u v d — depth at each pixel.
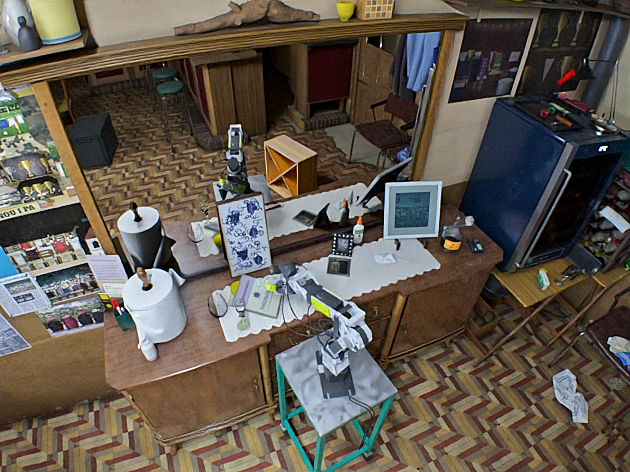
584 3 1.569
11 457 1.932
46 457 1.957
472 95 1.823
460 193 2.298
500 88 1.863
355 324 1.163
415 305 1.882
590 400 2.205
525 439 2.055
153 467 1.963
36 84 1.034
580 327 2.634
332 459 2.015
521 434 2.079
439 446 2.054
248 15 1.134
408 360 2.477
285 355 1.561
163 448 2.044
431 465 1.977
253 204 1.646
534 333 2.576
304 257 1.906
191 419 1.760
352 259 1.894
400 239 2.008
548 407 2.193
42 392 2.010
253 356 1.612
